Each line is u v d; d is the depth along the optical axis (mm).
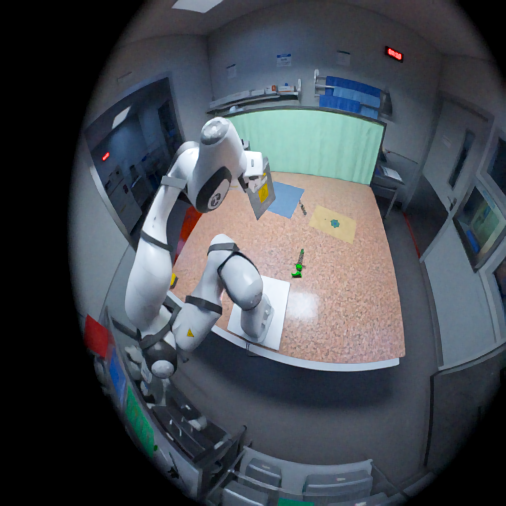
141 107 1420
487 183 407
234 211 1069
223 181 259
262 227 969
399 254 1819
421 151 1684
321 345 548
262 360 1090
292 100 1788
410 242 1951
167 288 197
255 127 1160
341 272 773
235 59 1357
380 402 758
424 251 1666
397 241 1970
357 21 838
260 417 738
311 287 723
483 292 400
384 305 637
